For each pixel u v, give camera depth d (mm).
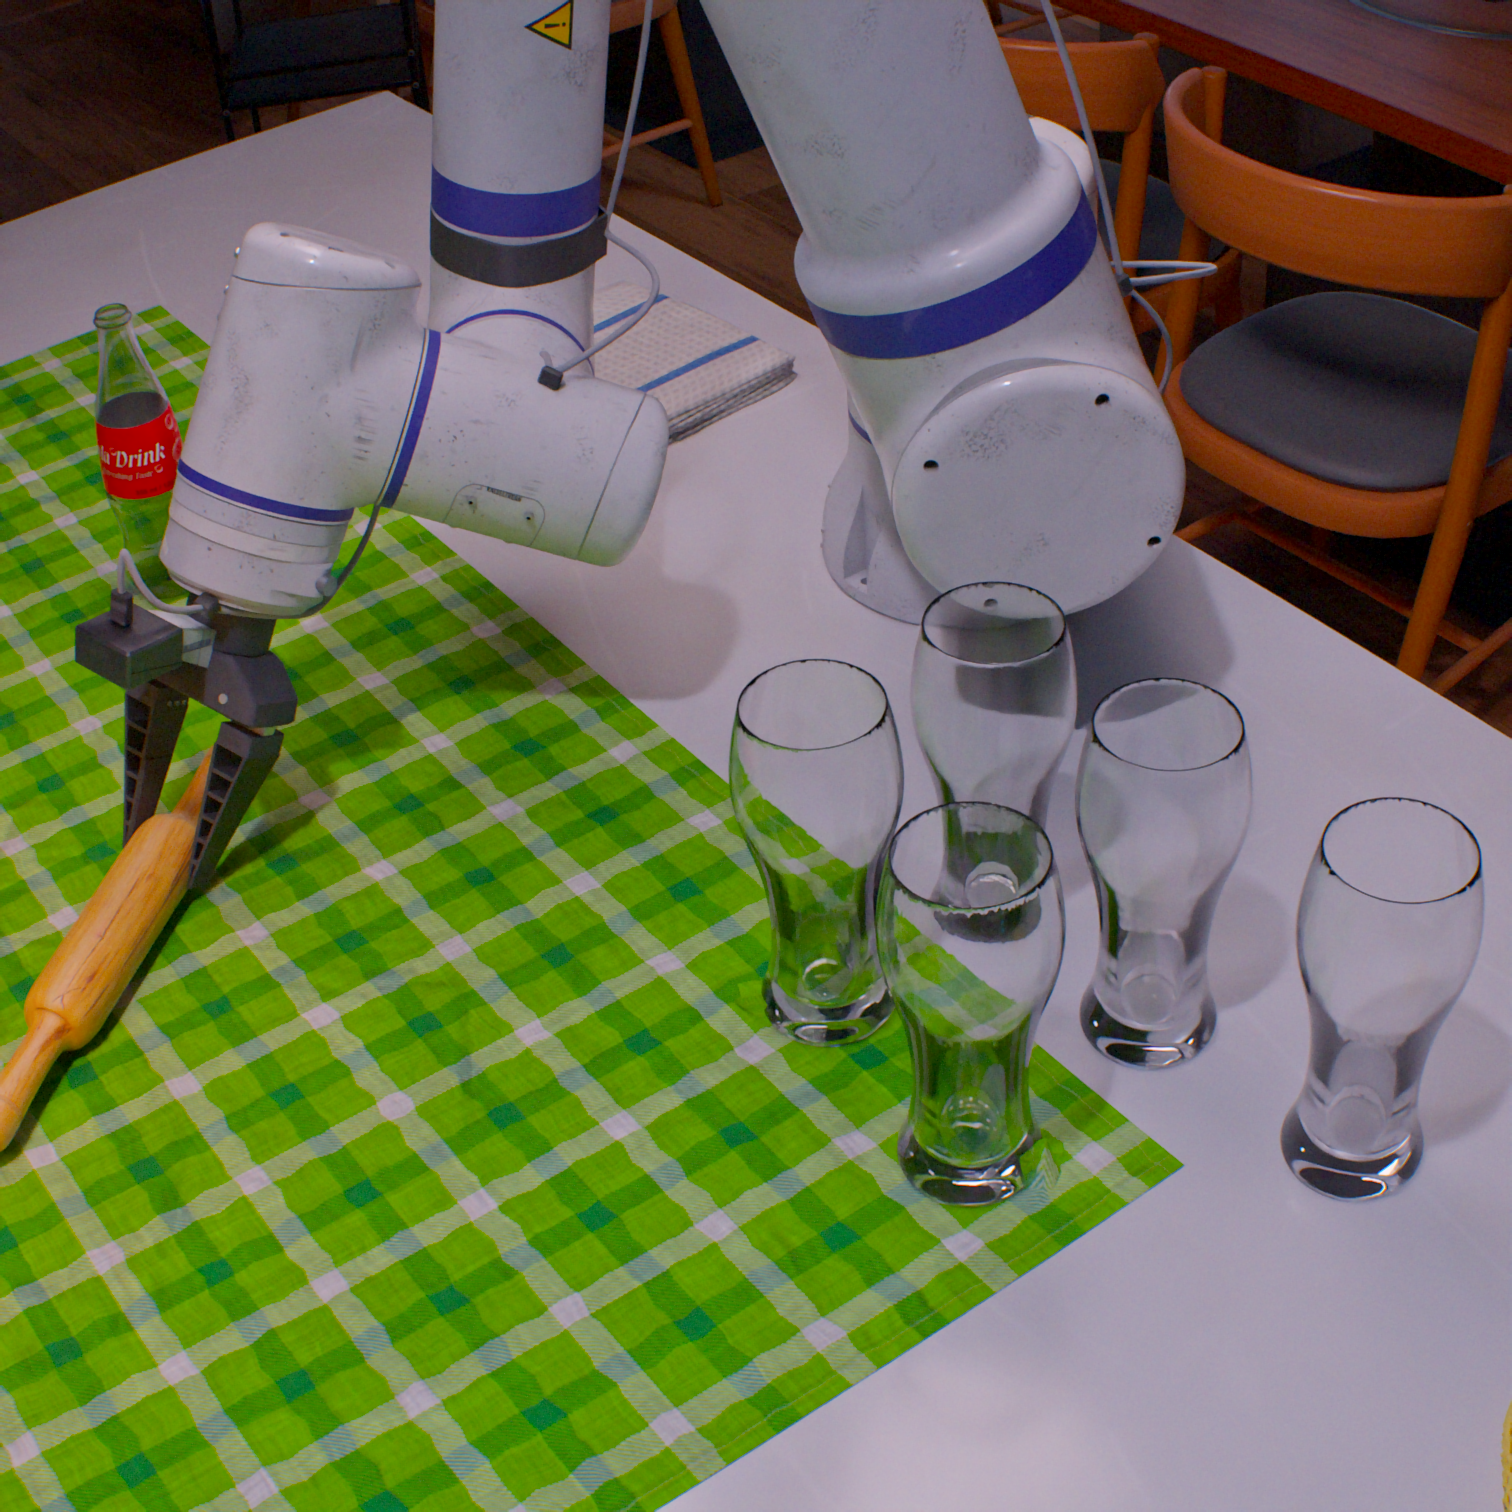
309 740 1375
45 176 4380
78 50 4988
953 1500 926
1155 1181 1058
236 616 1203
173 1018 1187
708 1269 1035
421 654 1440
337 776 1345
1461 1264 1003
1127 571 1202
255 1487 947
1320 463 2347
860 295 1122
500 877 1264
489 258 1257
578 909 1239
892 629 1430
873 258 1115
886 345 1136
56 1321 1025
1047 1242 1034
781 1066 1136
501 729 1372
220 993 1201
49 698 1428
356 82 3287
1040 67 2474
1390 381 2462
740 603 1464
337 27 3493
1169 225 2804
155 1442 968
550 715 1380
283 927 1241
